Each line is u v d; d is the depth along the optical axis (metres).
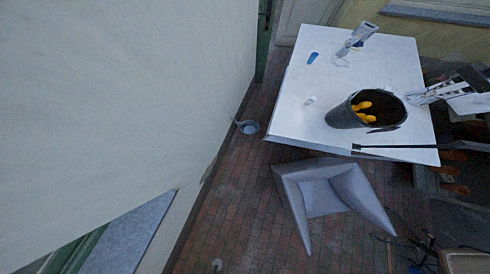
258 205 1.345
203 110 0.592
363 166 1.492
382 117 0.630
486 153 1.137
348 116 0.591
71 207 0.233
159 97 0.330
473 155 1.198
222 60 0.594
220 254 1.198
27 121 0.156
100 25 0.186
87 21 0.173
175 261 1.119
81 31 0.171
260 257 1.191
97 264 0.455
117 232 0.489
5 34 0.127
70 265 0.422
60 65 0.165
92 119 0.216
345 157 1.530
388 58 1.014
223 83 0.704
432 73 1.680
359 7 1.170
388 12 1.143
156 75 0.300
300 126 0.798
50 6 0.144
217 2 0.413
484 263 0.814
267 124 1.686
